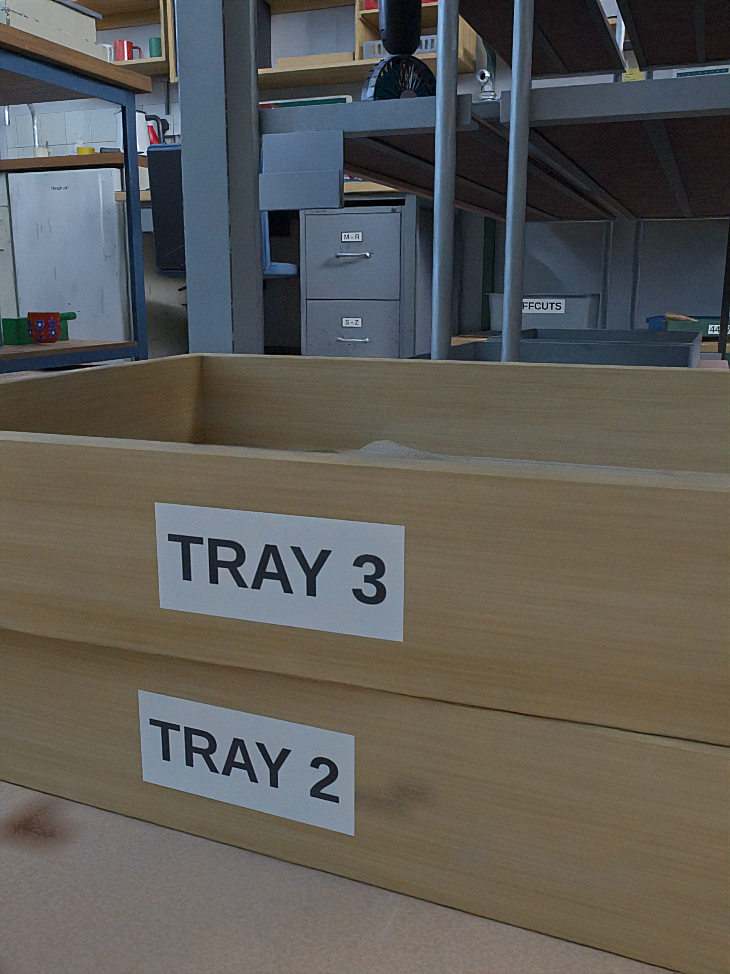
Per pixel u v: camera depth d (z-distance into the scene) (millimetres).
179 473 235
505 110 712
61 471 248
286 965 217
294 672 236
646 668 203
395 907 238
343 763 240
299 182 755
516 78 690
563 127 765
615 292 3592
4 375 3822
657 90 670
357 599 224
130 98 2177
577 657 208
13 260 3935
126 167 2239
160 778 267
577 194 1297
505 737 220
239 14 639
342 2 3731
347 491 219
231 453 229
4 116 4129
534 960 219
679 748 203
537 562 207
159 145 3074
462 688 220
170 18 3733
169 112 4133
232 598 237
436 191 730
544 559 206
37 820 276
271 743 248
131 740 270
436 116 720
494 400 496
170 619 246
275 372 538
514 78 691
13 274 3943
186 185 658
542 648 211
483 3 1337
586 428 482
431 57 3385
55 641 274
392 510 216
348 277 3276
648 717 206
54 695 279
